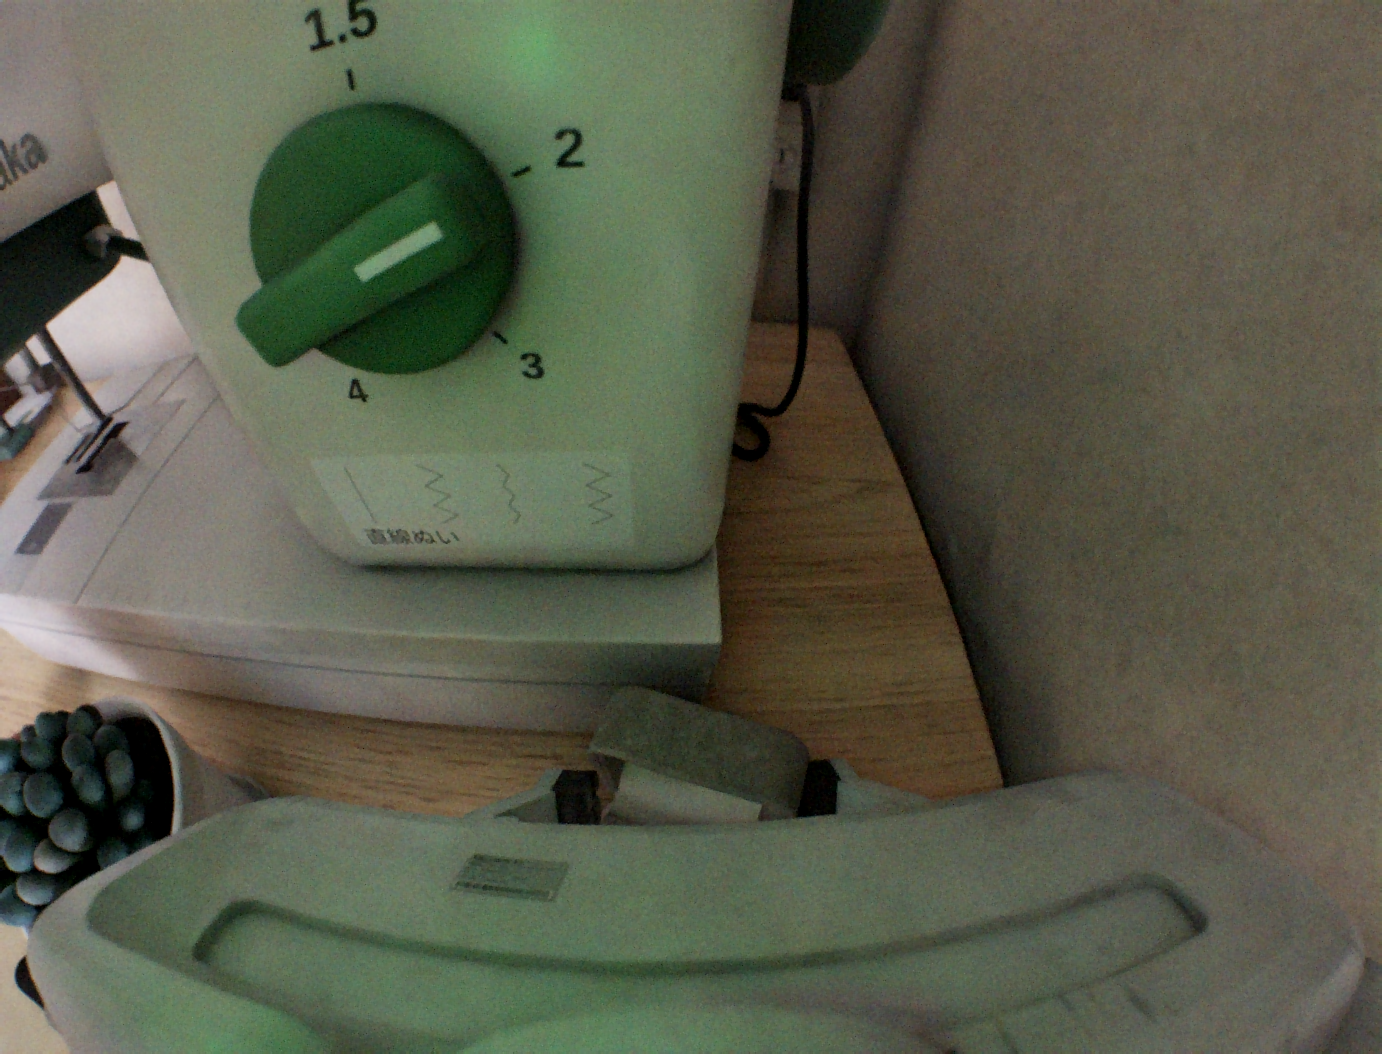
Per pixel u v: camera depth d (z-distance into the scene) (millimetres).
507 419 88
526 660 132
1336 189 55
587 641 124
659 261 67
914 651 222
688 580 137
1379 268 51
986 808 83
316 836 74
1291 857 72
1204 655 114
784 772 112
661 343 78
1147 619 139
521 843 81
